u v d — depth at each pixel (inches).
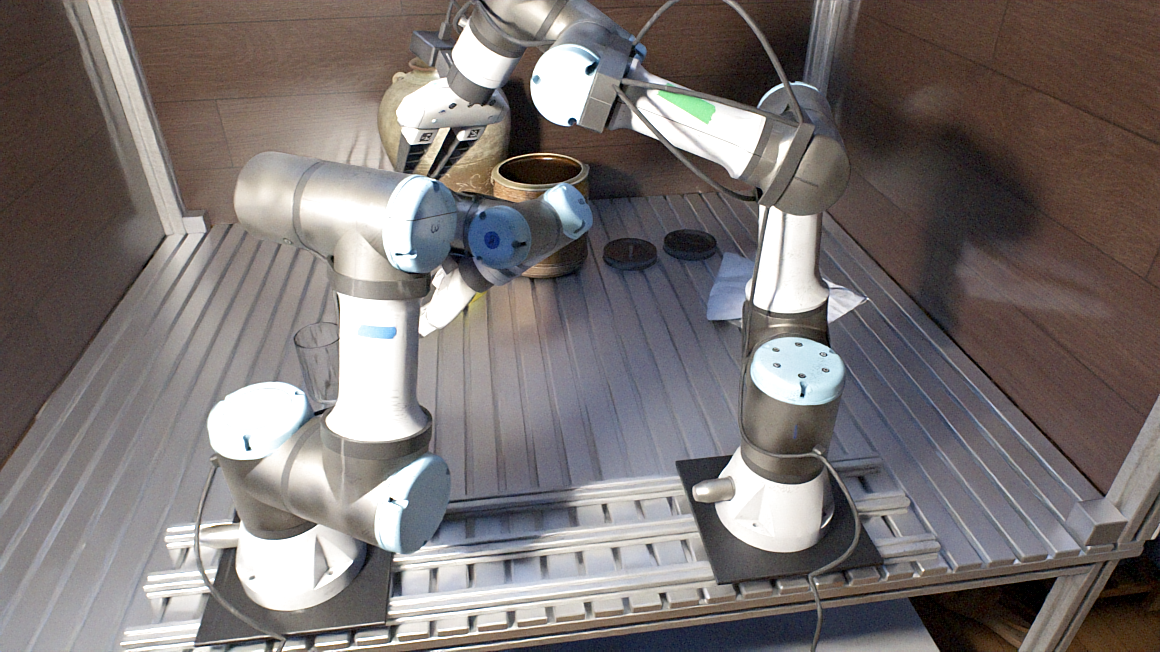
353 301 22.96
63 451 38.32
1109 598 63.30
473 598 29.80
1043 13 36.52
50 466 37.40
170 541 32.65
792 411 28.18
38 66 43.49
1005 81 39.62
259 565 28.42
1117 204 33.15
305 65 55.22
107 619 29.98
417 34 31.74
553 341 46.33
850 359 44.46
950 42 43.95
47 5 44.88
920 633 50.76
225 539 29.68
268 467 25.77
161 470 37.12
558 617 30.04
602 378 43.92
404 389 24.40
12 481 36.53
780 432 28.90
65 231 45.04
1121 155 32.72
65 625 29.75
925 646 49.94
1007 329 41.12
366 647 29.48
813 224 29.83
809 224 29.73
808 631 51.01
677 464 35.72
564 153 61.64
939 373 43.23
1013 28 38.67
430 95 30.42
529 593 29.98
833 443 38.36
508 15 27.61
